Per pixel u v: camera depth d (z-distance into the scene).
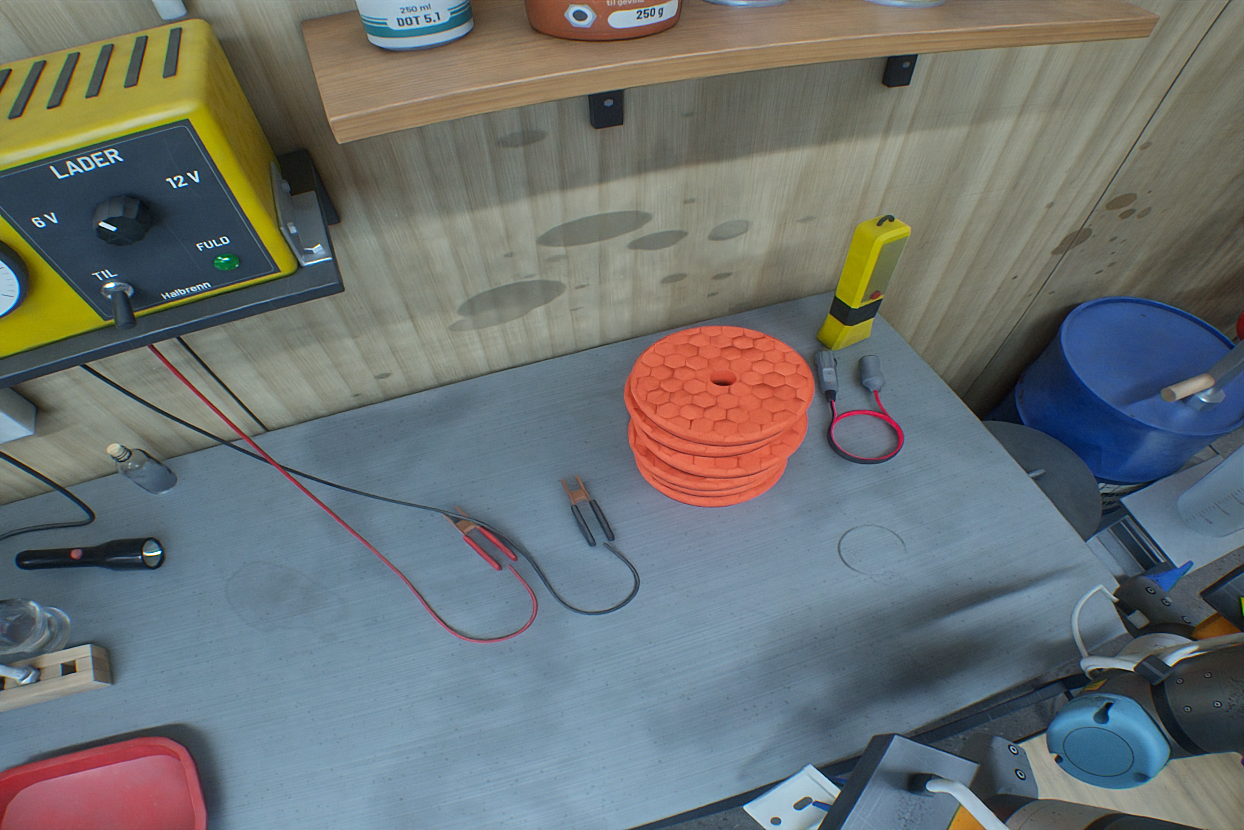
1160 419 1.035
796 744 0.593
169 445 0.793
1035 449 1.142
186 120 0.306
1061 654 0.629
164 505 0.763
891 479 0.762
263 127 0.495
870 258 0.721
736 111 0.630
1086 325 1.164
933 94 0.676
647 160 0.654
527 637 0.666
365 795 0.570
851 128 0.691
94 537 0.737
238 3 0.403
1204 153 0.928
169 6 0.373
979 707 1.380
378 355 0.783
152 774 0.572
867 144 0.720
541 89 0.356
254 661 0.650
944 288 1.050
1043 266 1.088
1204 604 1.484
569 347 0.886
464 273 0.714
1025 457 1.132
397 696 0.630
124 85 0.315
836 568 0.701
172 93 0.306
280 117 0.492
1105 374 1.095
